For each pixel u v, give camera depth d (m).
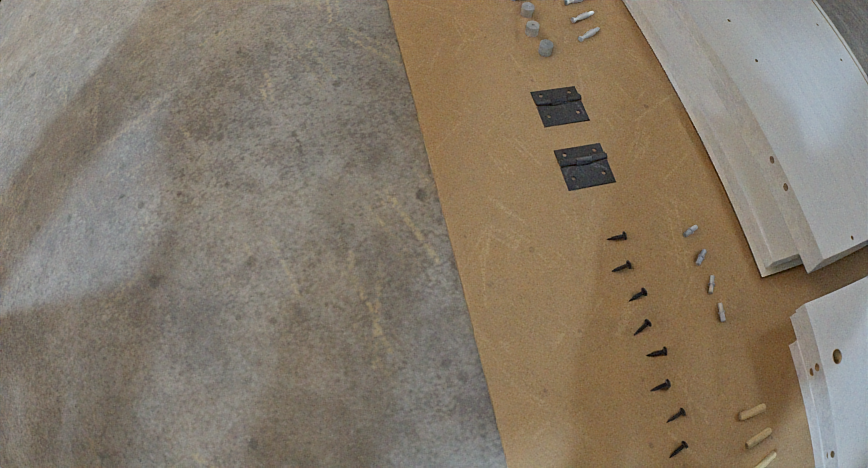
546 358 0.470
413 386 0.467
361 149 0.564
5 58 0.671
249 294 0.501
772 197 0.513
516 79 0.595
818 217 0.463
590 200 0.533
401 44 0.616
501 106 0.579
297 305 0.496
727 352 0.469
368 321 0.491
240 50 0.626
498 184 0.540
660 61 0.607
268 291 0.502
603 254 0.510
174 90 0.603
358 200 0.540
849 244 0.451
